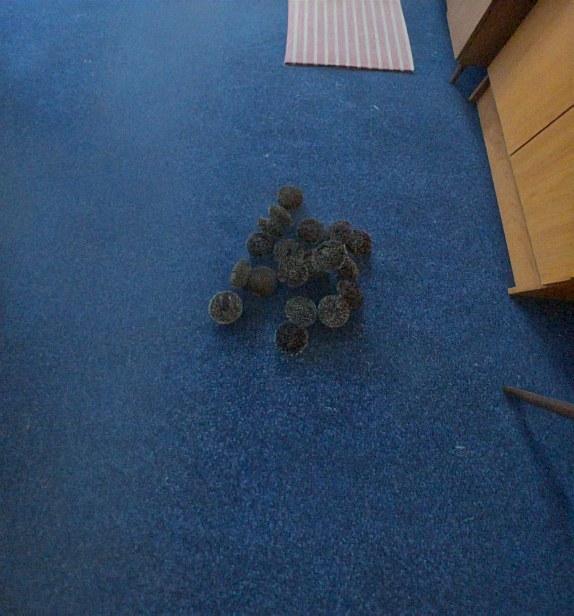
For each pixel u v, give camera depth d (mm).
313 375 443
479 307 494
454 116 678
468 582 354
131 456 394
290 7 826
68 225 532
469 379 447
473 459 405
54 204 549
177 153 608
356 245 492
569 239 392
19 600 335
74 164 588
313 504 380
